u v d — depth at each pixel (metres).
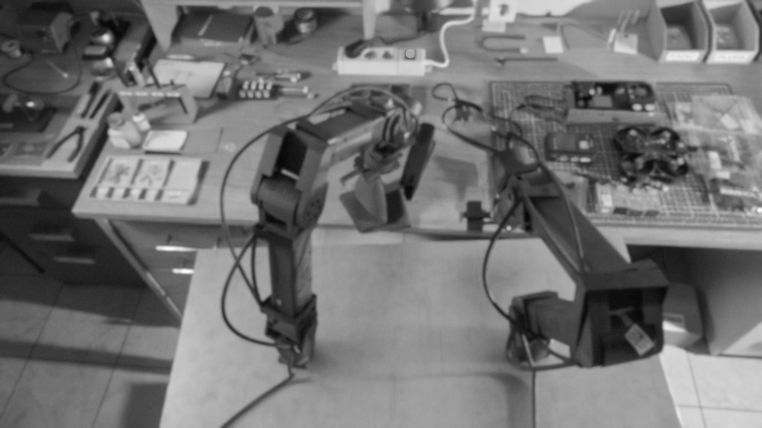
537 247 1.082
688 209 1.152
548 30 1.523
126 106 1.362
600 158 1.244
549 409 0.901
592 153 1.210
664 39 1.395
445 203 1.195
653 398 0.903
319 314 1.021
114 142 1.316
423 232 1.177
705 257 1.758
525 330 0.805
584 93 1.308
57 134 1.376
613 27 1.520
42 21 1.524
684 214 1.145
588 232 0.667
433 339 0.981
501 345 0.969
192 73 1.484
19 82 1.507
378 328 0.999
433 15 1.576
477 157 1.268
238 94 1.425
